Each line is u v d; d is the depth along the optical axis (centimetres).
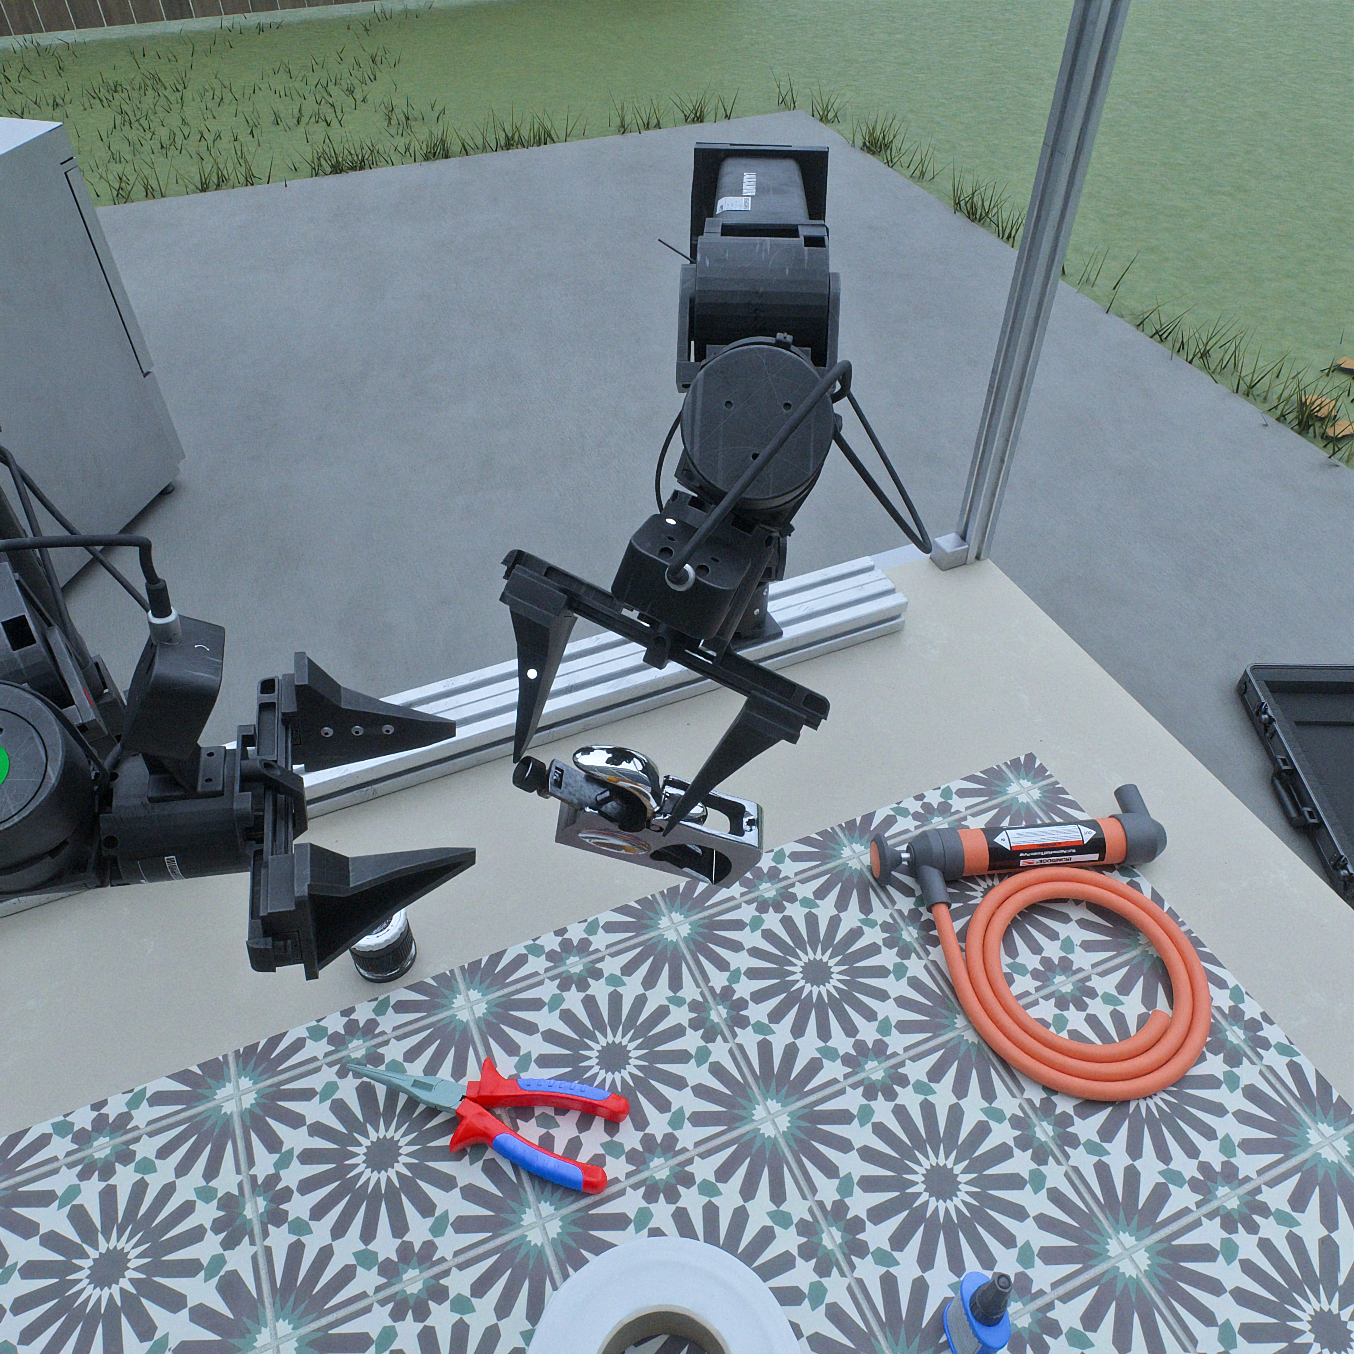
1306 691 209.9
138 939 84.0
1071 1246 68.1
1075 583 237.4
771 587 108.5
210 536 248.9
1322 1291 66.3
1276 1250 68.0
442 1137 73.0
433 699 97.9
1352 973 82.1
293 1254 67.7
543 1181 70.9
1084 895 84.4
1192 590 235.7
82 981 81.4
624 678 99.1
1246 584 237.2
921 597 113.6
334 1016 79.3
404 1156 72.1
